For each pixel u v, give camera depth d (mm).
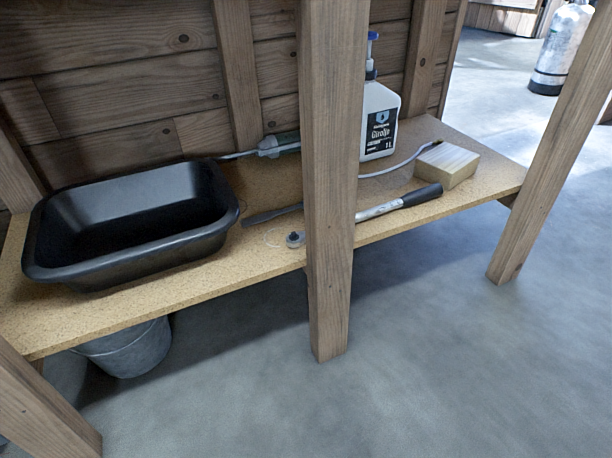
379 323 926
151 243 600
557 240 1127
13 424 561
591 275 1016
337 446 715
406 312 948
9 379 507
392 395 786
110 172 928
